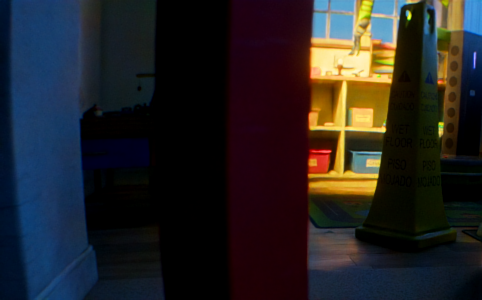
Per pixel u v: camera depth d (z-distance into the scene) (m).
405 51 1.848
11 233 0.890
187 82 0.392
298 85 0.434
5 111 0.816
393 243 1.976
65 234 1.176
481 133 4.241
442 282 1.570
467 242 2.127
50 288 1.038
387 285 1.514
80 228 1.307
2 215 0.874
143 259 1.670
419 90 1.855
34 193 0.963
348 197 3.153
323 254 1.822
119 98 3.359
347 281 1.533
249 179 0.413
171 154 0.423
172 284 0.466
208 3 0.361
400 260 1.793
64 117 1.137
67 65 1.125
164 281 0.472
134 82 3.355
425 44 1.827
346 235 2.134
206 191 0.410
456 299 1.425
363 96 3.847
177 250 0.449
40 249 1.002
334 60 3.692
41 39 0.931
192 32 0.377
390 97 1.928
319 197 3.108
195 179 0.413
